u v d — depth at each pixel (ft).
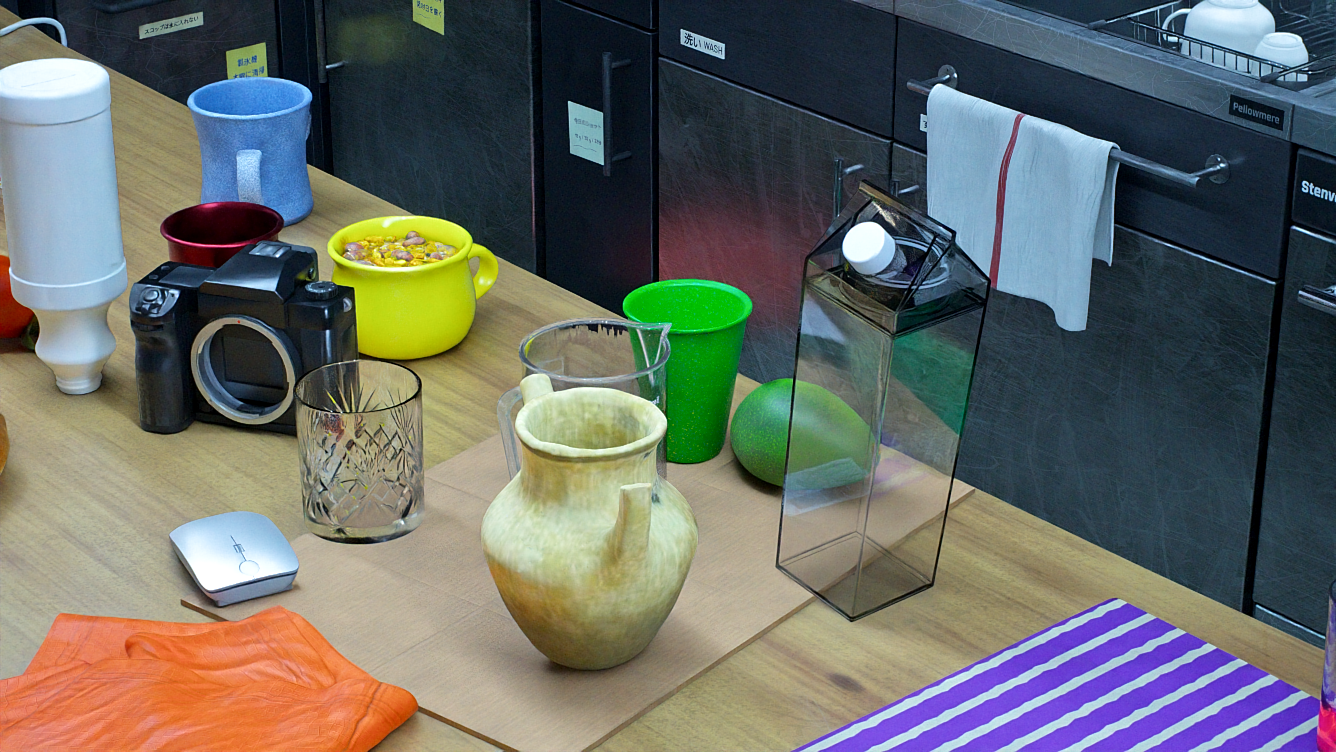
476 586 5.409
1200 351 9.742
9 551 5.571
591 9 11.972
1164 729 4.949
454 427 6.095
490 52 12.599
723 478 5.837
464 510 5.704
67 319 6.126
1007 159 9.901
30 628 5.287
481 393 6.257
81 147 5.944
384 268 6.290
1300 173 9.183
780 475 5.708
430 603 5.347
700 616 5.300
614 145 12.067
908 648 5.216
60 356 6.168
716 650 5.183
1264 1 11.075
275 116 7.036
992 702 5.034
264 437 6.050
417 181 13.378
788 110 11.100
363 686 4.925
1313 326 9.323
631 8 11.704
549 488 4.898
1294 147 9.203
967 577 5.469
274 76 13.714
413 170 13.378
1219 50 9.652
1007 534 5.634
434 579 5.435
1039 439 10.505
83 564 5.521
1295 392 9.465
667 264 12.011
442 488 5.795
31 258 6.035
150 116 7.989
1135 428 10.095
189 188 7.453
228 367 6.080
